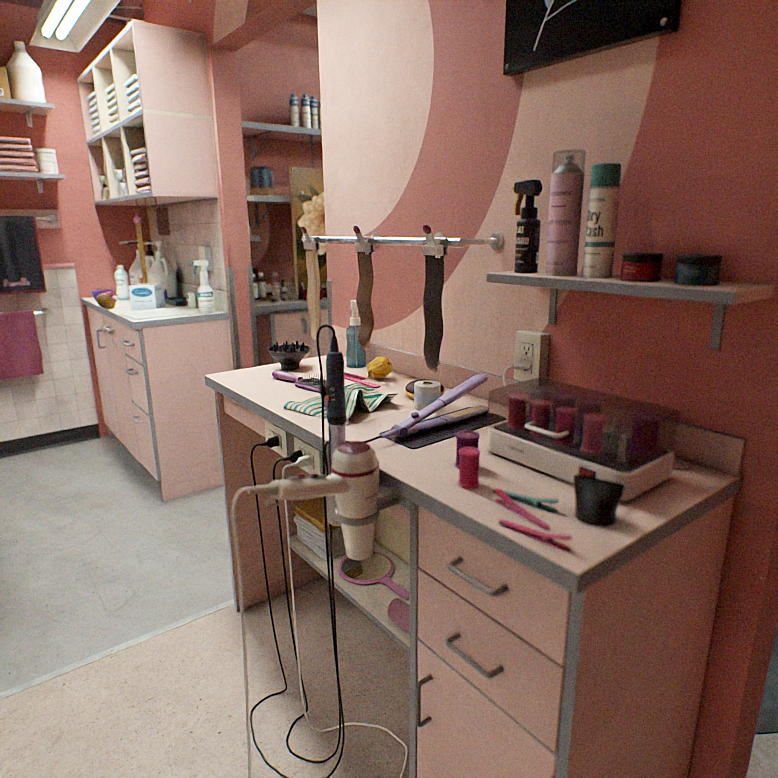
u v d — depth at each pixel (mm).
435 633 1069
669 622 977
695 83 987
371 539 1076
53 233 3321
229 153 2630
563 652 823
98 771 1424
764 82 908
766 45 898
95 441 3646
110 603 2063
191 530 2558
